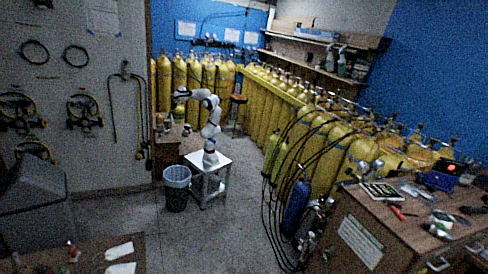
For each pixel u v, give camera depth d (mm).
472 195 1366
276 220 2566
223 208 2606
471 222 1132
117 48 1882
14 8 1554
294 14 3746
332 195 2046
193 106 3969
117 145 2284
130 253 1050
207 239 2206
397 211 1085
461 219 1141
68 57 1789
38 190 1478
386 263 1030
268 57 4581
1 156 1951
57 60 1773
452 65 1897
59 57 1769
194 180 2591
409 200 1216
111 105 2044
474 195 1370
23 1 1553
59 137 2046
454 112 1901
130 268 989
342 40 2699
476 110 1779
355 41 2538
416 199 1234
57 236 1699
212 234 2266
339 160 2030
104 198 2460
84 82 1911
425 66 2072
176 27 3756
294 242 2238
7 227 1477
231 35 4153
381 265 1053
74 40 1752
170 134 2774
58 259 980
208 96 2187
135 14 1815
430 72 2039
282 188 2811
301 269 1897
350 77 2622
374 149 1740
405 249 950
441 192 1340
